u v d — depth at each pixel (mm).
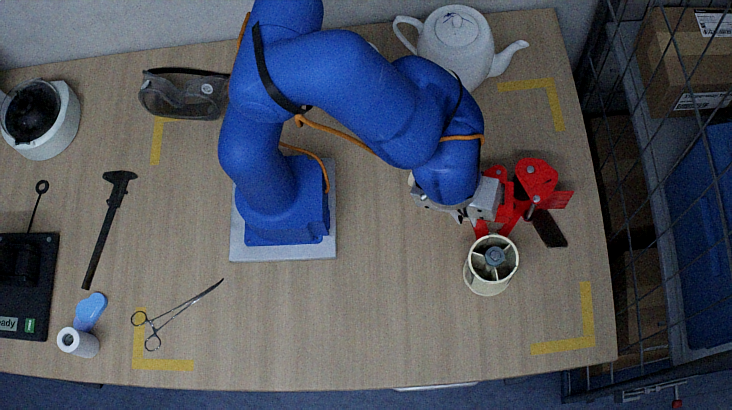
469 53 966
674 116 934
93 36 1289
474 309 907
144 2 1187
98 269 1092
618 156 1304
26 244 1080
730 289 630
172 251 1077
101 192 1168
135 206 1137
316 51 578
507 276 836
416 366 887
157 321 1020
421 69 660
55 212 1171
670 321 784
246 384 935
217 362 963
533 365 838
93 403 1806
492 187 773
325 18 1218
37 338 1030
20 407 1843
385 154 653
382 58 603
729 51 842
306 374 922
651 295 1093
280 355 946
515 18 1138
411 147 639
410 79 656
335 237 1007
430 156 661
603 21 1082
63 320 1057
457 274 941
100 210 1150
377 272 976
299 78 583
